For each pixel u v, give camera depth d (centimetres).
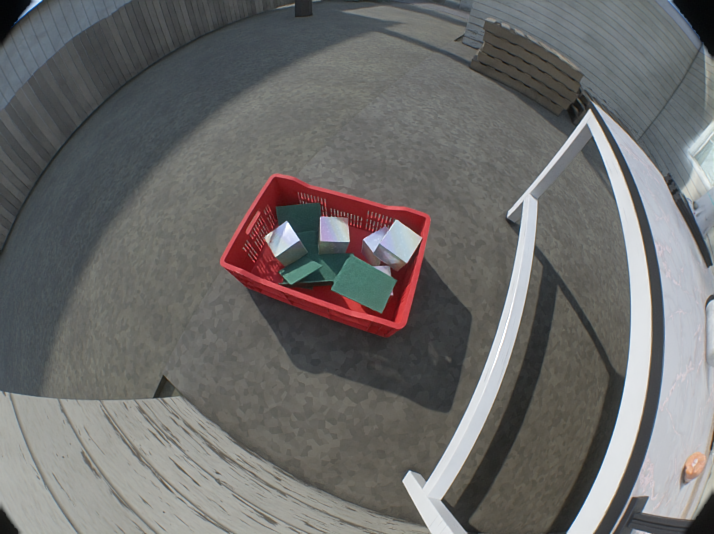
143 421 41.0
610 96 148.7
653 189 23.9
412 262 79.7
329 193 82.7
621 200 27.4
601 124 34.0
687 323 11.8
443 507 39.8
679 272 15.5
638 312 18.5
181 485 30.6
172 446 41.3
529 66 143.8
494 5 153.4
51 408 15.9
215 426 67.2
